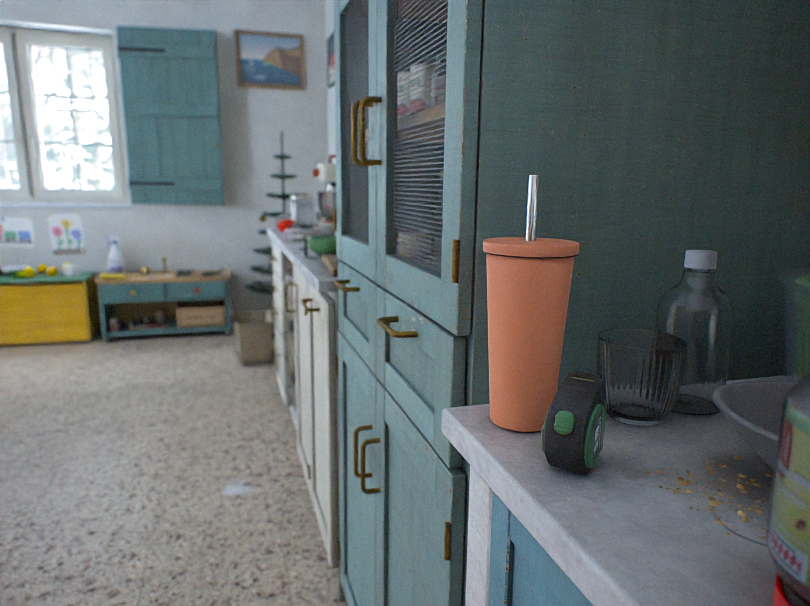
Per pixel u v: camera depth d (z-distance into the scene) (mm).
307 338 1927
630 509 456
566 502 464
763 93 781
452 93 701
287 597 1706
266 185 4819
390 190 1009
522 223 719
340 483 1568
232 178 4736
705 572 383
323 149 4892
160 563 1851
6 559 1868
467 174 689
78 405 3127
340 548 1614
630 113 732
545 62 688
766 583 374
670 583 372
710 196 789
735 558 398
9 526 2042
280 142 4786
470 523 685
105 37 4461
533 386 577
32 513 2121
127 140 4414
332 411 1573
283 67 4667
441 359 779
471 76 669
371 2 1035
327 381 1569
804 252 853
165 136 4430
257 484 2335
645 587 368
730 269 822
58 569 1821
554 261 548
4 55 4292
